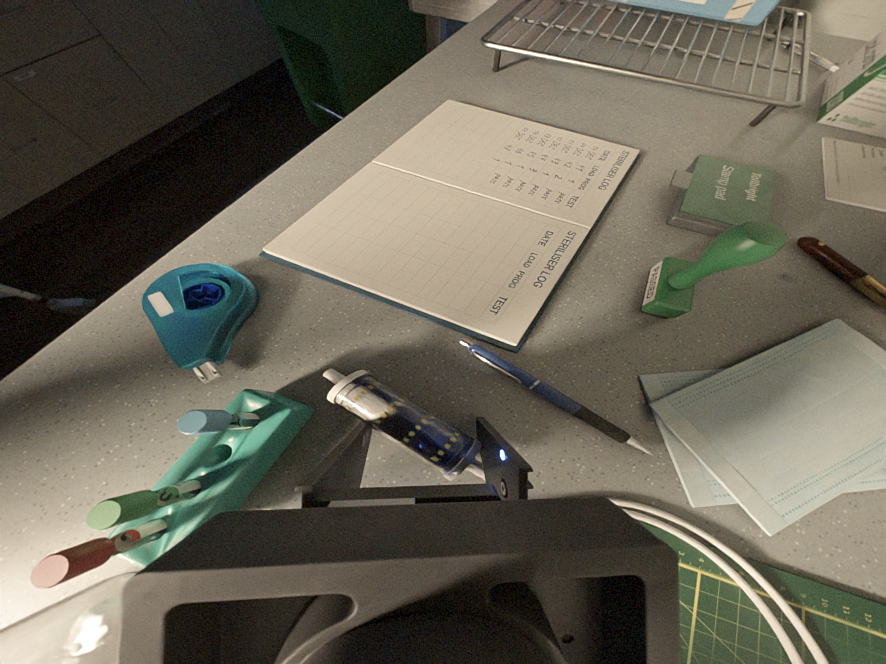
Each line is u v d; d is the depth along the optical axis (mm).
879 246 227
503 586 56
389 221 214
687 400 164
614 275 208
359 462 123
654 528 142
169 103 1460
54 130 1201
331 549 50
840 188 251
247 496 142
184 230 1340
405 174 236
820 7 377
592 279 206
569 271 208
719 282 208
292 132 1662
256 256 206
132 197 1418
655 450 159
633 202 240
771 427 158
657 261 214
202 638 53
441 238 209
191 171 1505
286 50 1007
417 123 277
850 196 247
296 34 990
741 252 137
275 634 59
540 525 58
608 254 216
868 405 165
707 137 280
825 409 162
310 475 78
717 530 144
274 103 1775
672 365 180
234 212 223
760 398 164
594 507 65
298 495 145
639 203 240
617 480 152
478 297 189
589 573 51
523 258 203
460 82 309
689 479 151
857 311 201
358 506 65
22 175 1190
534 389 164
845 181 255
